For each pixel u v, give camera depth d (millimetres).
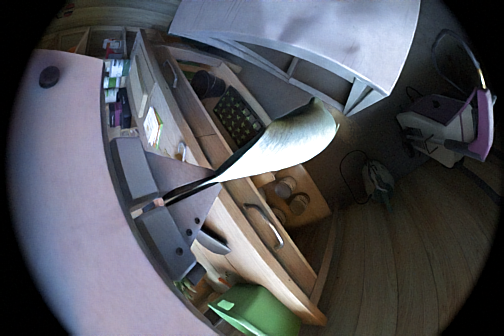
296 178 868
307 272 410
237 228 290
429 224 275
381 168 610
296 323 271
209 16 161
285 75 745
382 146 718
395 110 603
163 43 518
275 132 132
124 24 546
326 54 111
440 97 230
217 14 153
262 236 379
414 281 172
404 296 160
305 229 932
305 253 783
